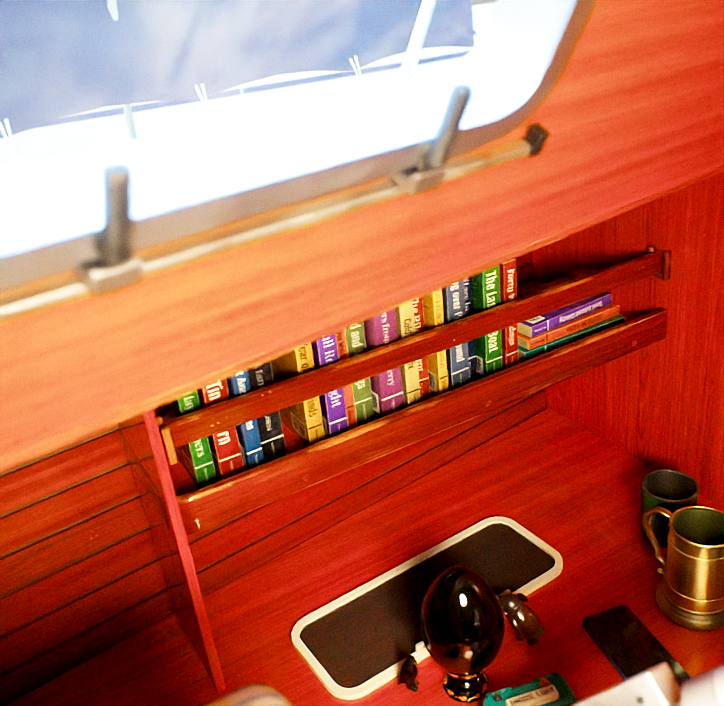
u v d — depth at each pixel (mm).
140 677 1070
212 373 601
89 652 1112
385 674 1025
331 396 1006
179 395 589
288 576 1221
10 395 477
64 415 526
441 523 1299
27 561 1039
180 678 1062
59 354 477
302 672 1051
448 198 625
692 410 1260
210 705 532
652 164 834
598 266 1344
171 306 509
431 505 1344
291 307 601
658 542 1192
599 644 1035
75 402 522
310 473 987
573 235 1374
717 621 1042
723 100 824
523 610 1045
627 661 1004
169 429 864
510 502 1330
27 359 463
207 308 535
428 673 1029
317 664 1050
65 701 1046
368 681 1017
